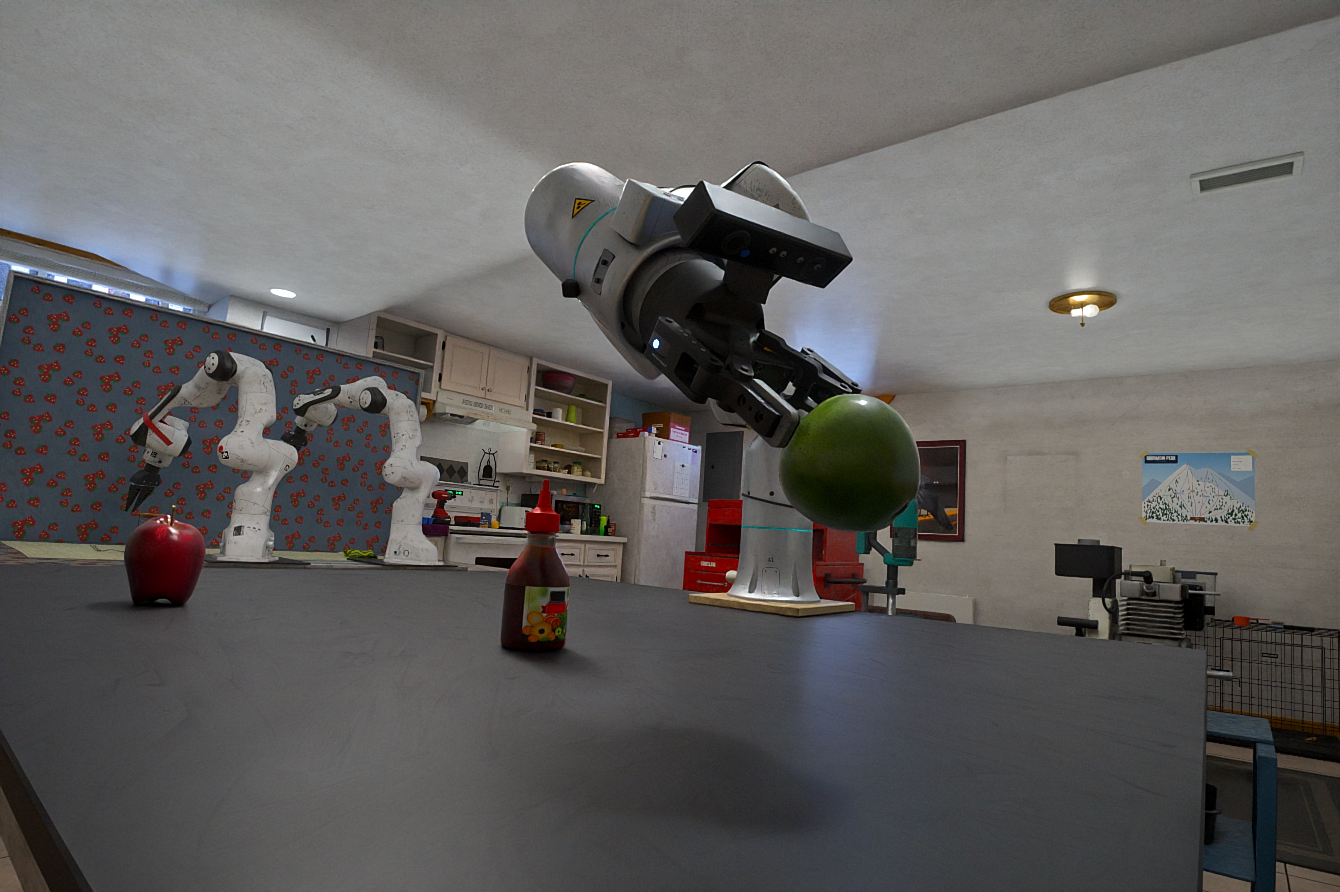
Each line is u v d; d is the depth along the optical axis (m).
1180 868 0.240
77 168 2.296
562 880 0.212
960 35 1.476
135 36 1.615
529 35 1.571
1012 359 4.447
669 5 1.454
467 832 0.241
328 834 0.230
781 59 1.600
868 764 0.349
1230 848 1.361
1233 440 4.218
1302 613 3.890
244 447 2.102
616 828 0.254
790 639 0.802
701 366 0.370
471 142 2.041
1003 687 0.577
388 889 0.198
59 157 2.222
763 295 0.441
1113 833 0.272
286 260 3.090
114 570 1.007
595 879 0.215
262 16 1.539
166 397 2.280
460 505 4.992
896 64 1.586
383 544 3.720
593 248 0.500
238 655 0.500
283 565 2.132
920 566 5.386
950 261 3.023
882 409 0.352
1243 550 4.113
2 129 2.052
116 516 2.804
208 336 3.090
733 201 0.394
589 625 0.811
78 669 0.416
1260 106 1.822
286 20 1.550
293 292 3.529
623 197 0.473
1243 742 3.525
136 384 2.871
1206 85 1.765
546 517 0.636
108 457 2.788
